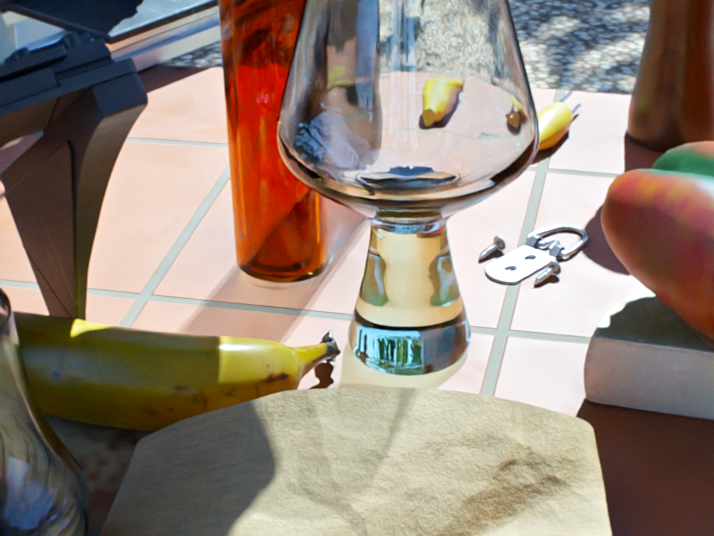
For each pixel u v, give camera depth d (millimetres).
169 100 784
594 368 517
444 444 445
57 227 518
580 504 450
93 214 511
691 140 706
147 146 732
